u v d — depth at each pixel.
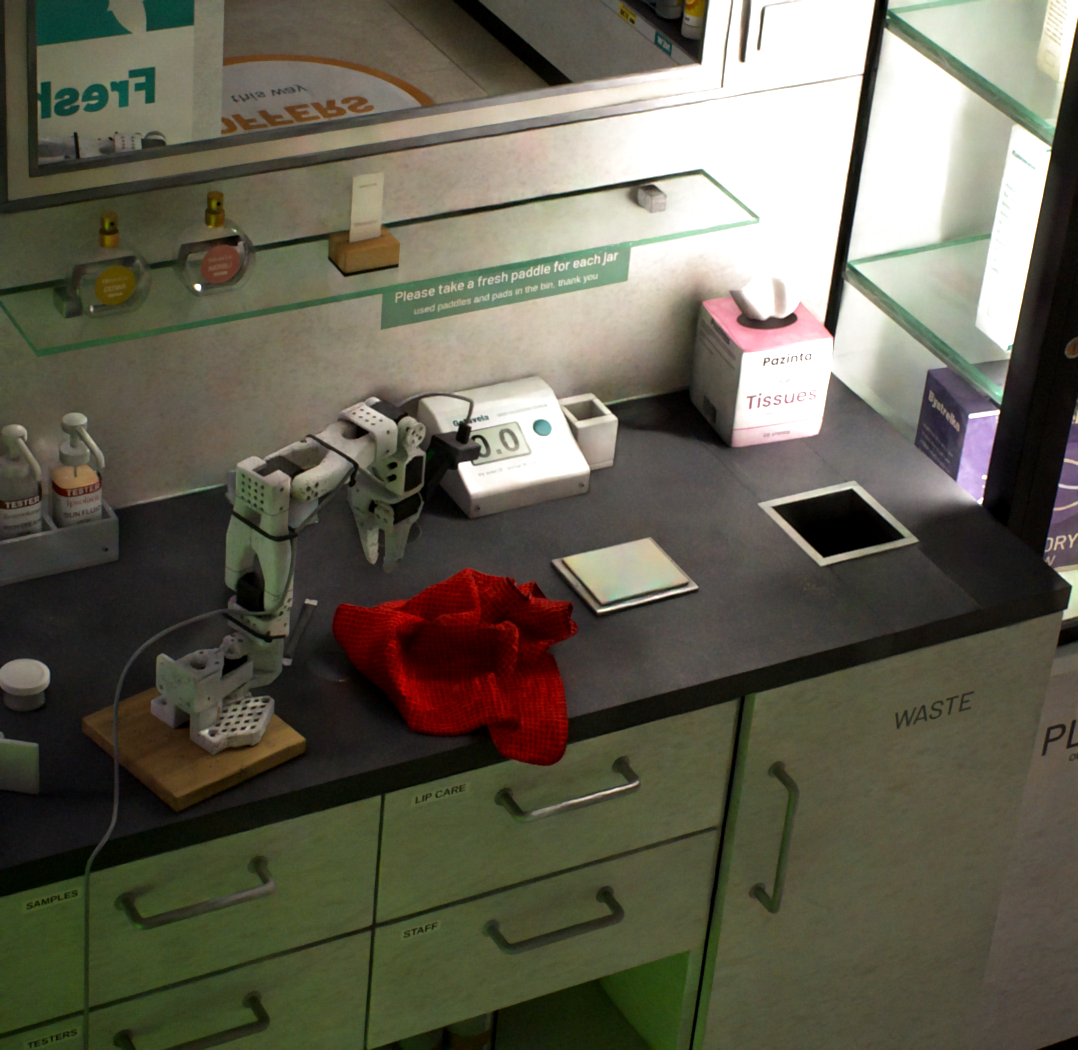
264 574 2.692
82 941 2.676
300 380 3.095
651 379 3.336
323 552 3.030
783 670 2.945
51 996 2.693
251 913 2.762
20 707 2.773
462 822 2.837
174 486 3.087
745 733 2.982
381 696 2.835
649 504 3.158
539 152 3.092
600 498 3.160
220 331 3.012
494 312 3.174
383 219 3.039
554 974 3.019
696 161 3.202
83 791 2.679
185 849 2.679
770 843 3.079
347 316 3.081
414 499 2.802
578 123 3.097
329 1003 2.878
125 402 3.001
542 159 3.099
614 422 3.182
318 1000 2.868
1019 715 3.170
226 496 3.101
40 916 2.636
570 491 3.154
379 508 2.794
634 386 3.329
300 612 2.938
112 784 2.690
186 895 2.709
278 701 2.814
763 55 3.160
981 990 3.400
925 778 3.148
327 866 2.779
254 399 3.078
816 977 3.236
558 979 3.026
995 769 3.199
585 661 2.910
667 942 3.081
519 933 2.960
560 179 3.124
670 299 3.287
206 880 2.712
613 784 2.914
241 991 2.810
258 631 2.724
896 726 3.079
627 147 3.146
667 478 3.204
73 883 2.634
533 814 2.821
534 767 2.846
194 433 3.063
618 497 3.164
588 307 3.235
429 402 3.149
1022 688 3.149
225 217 2.944
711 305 3.277
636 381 3.326
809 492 3.202
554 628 2.905
